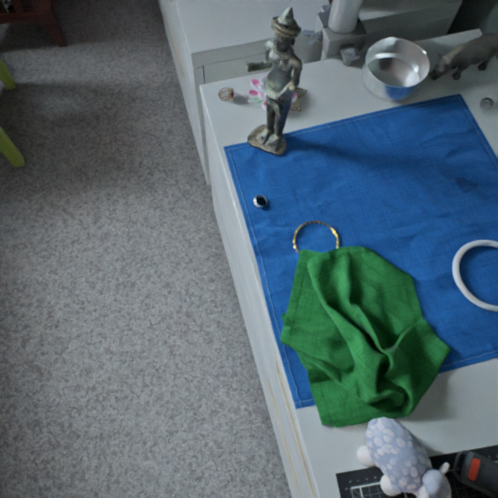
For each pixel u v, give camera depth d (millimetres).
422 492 497
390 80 791
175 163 1388
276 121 689
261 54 853
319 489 559
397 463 495
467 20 937
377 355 578
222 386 1151
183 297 1235
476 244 671
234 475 1077
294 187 712
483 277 660
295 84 600
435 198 706
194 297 1235
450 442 580
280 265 664
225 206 858
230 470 1081
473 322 635
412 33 905
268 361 765
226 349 1184
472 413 593
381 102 774
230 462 1087
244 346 1187
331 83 788
